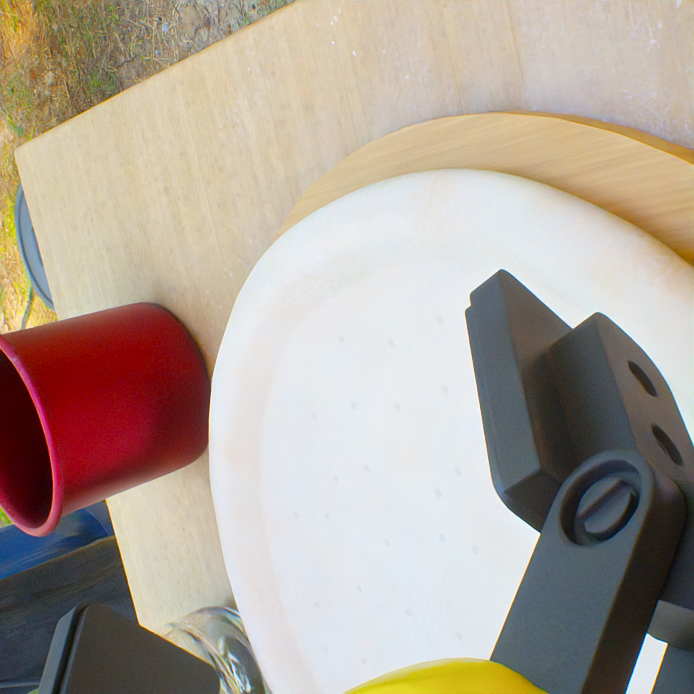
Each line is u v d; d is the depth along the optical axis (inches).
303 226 12.77
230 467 15.63
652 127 9.93
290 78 13.76
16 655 66.28
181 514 19.26
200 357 17.12
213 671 7.25
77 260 19.83
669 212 9.63
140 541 20.89
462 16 11.32
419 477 13.03
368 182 12.71
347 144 13.24
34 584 71.54
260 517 15.89
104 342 16.34
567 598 3.63
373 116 12.76
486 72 11.27
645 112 9.94
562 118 10.32
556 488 4.08
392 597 14.09
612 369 4.57
